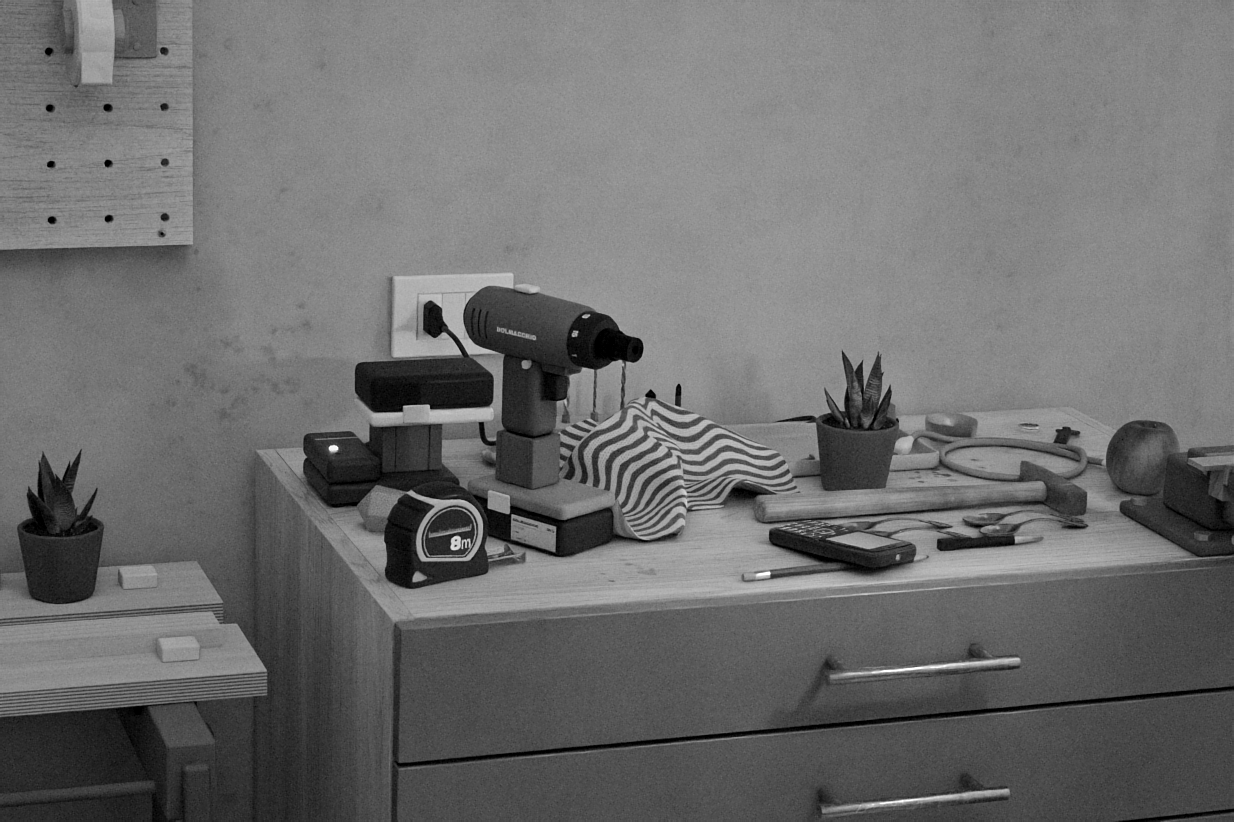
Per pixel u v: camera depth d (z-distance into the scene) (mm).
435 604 2161
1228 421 2944
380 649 2163
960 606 2267
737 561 2298
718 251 2699
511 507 2318
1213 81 2832
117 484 2559
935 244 2775
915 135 2737
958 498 2461
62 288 2496
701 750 2221
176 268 2526
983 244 2793
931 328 2798
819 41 2678
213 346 2556
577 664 2165
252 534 2615
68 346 2511
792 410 2770
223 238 2533
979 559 2329
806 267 2734
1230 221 2882
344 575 2265
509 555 2269
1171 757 2375
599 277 2665
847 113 2707
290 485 2468
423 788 2149
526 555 2269
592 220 2647
